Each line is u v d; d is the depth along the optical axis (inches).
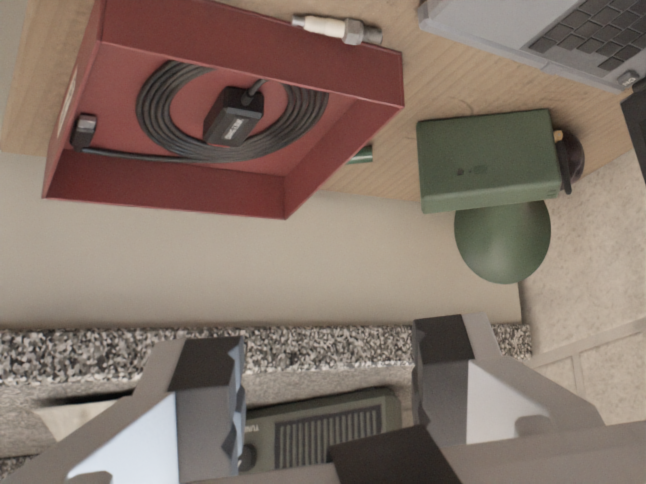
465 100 25.38
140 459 3.93
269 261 29.11
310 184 26.06
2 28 25.80
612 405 31.77
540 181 25.26
